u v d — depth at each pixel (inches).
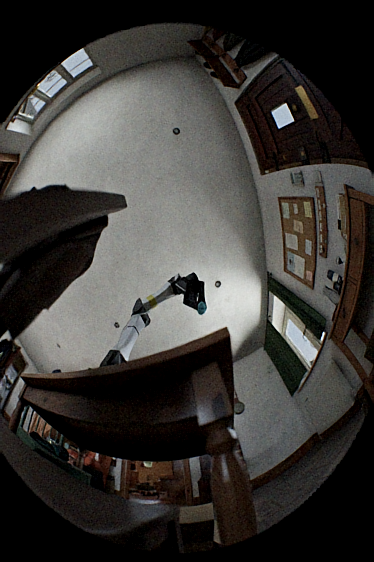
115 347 19.47
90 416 9.47
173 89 33.63
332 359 23.52
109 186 52.72
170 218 60.90
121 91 30.63
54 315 74.20
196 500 27.19
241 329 87.20
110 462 50.49
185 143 47.96
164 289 29.53
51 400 11.25
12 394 44.48
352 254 9.79
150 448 21.25
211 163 52.02
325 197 18.62
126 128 42.20
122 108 36.47
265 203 54.07
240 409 67.37
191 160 51.38
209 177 54.64
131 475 105.23
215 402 7.97
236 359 98.38
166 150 48.97
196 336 85.59
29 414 55.85
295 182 29.19
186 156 50.56
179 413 8.59
